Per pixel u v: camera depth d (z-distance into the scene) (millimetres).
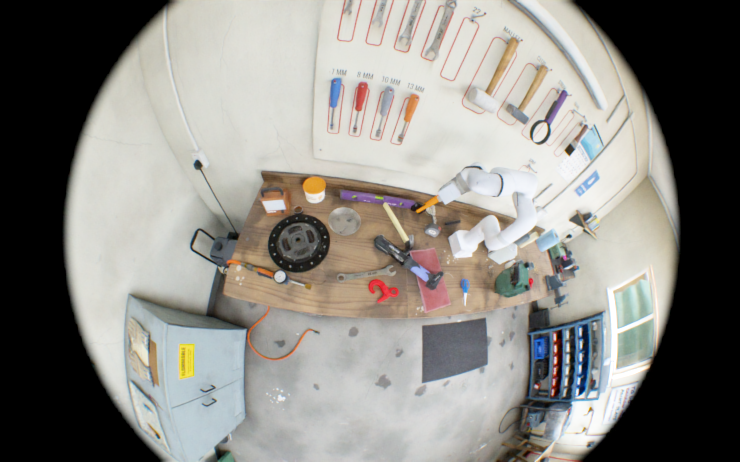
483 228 690
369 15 219
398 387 1164
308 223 764
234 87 375
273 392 922
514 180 422
